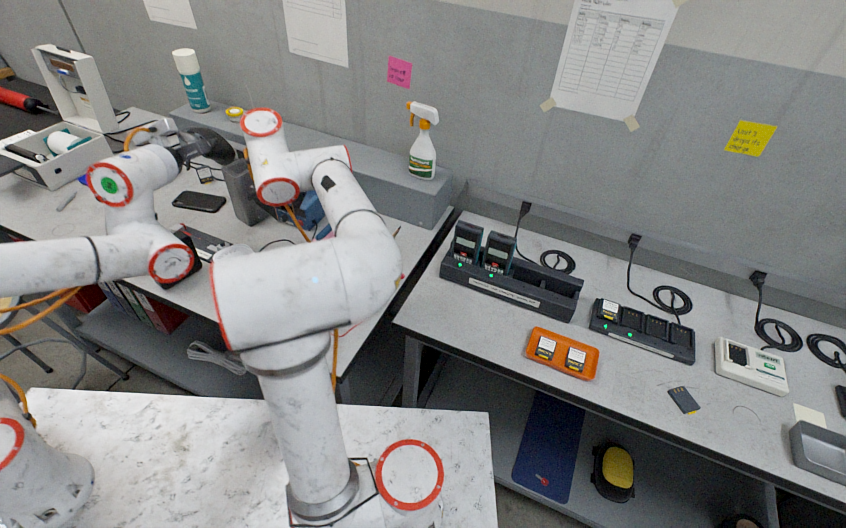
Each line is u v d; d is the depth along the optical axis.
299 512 0.650
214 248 1.260
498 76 1.162
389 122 1.396
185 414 0.993
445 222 1.441
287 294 0.488
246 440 0.960
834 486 0.898
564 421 1.711
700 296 1.262
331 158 0.807
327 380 0.592
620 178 1.204
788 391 1.019
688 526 1.474
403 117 1.363
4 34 1.926
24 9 1.766
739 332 1.175
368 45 1.256
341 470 0.654
